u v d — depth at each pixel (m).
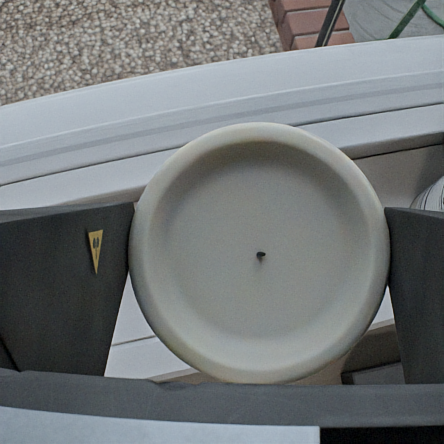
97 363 0.119
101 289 0.122
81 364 0.108
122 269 0.142
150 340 0.372
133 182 0.323
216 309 0.148
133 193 0.375
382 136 0.340
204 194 0.149
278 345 0.144
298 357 0.139
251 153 0.146
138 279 0.144
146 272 0.144
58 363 0.095
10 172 0.319
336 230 0.145
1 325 0.072
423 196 0.377
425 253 0.109
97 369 0.119
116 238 0.135
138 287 0.144
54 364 0.093
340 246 0.144
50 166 0.321
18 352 0.078
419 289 0.113
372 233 0.138
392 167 0.409
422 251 0.111
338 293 0.143
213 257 0.149
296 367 0.138
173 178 0.144
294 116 0.338
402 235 0.128
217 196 0.149
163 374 0.366
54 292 0.093
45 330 0.089
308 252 0.146
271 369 0.139
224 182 0.149
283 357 0.141
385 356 0.507
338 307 0.142
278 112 0.338
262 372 0.139
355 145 0.337
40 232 0.086
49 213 0.094
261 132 0.142
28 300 0.082
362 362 0.504
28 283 0.082
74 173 0.321
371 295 0.137
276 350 0.143
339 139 0.337
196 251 0.149
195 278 0.149
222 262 0.149
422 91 0.349
